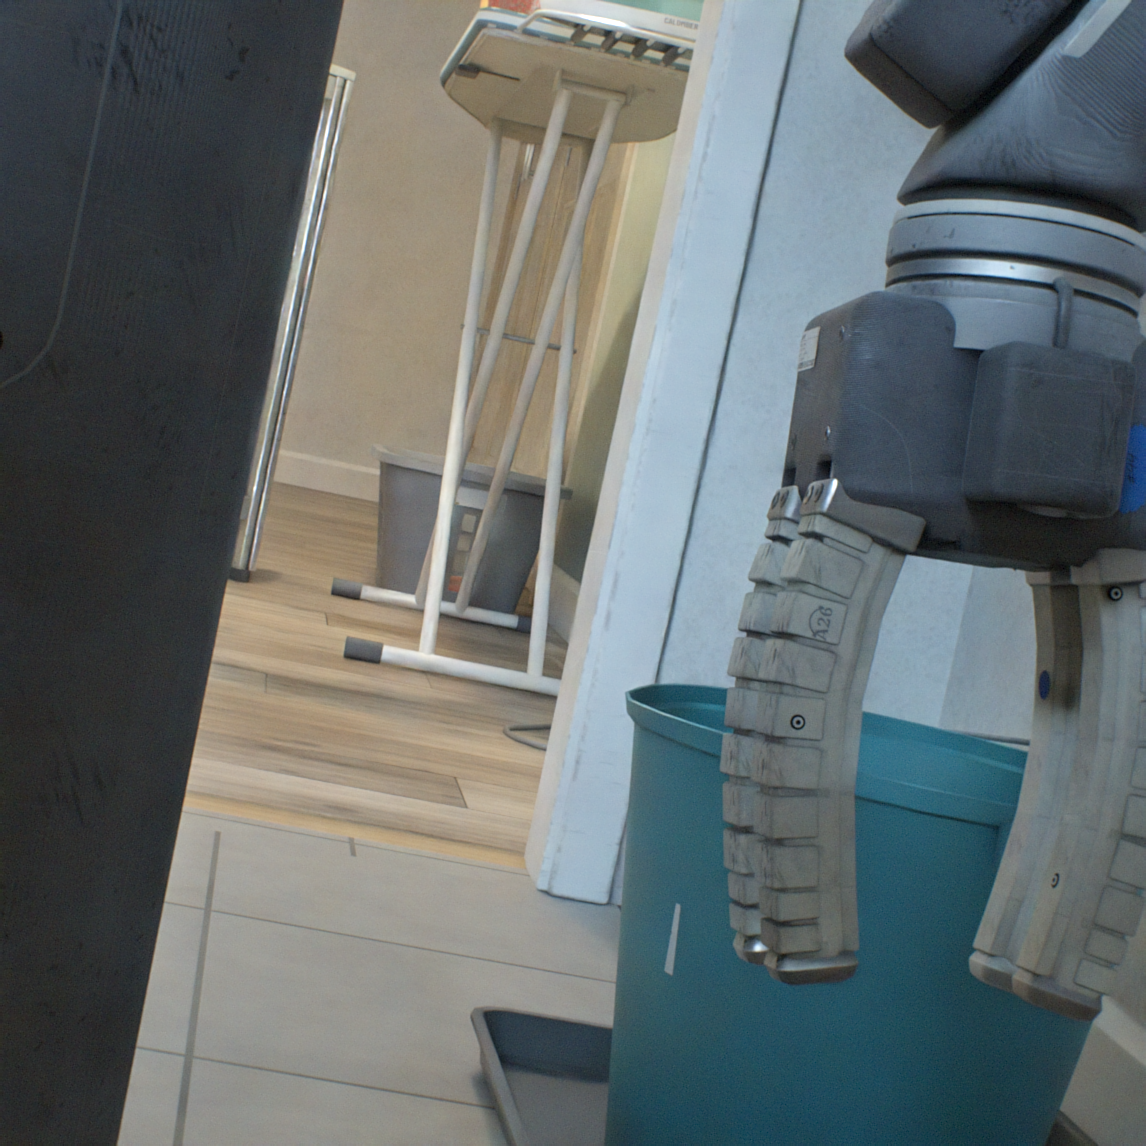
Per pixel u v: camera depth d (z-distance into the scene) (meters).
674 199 1.845
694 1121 1.100
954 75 0.539
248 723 2.367
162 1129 1.113
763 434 1.838
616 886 1.861
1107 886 0.540
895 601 1.865
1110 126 0.529
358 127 6.784
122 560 0.424
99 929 0.442
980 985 1.059
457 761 2.409
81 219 0.403
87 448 0.413
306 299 3.719
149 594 0.432
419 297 6.856
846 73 1.817
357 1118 1.192
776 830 0.526
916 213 0.548
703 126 1.806
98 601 0.421
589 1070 1.355
